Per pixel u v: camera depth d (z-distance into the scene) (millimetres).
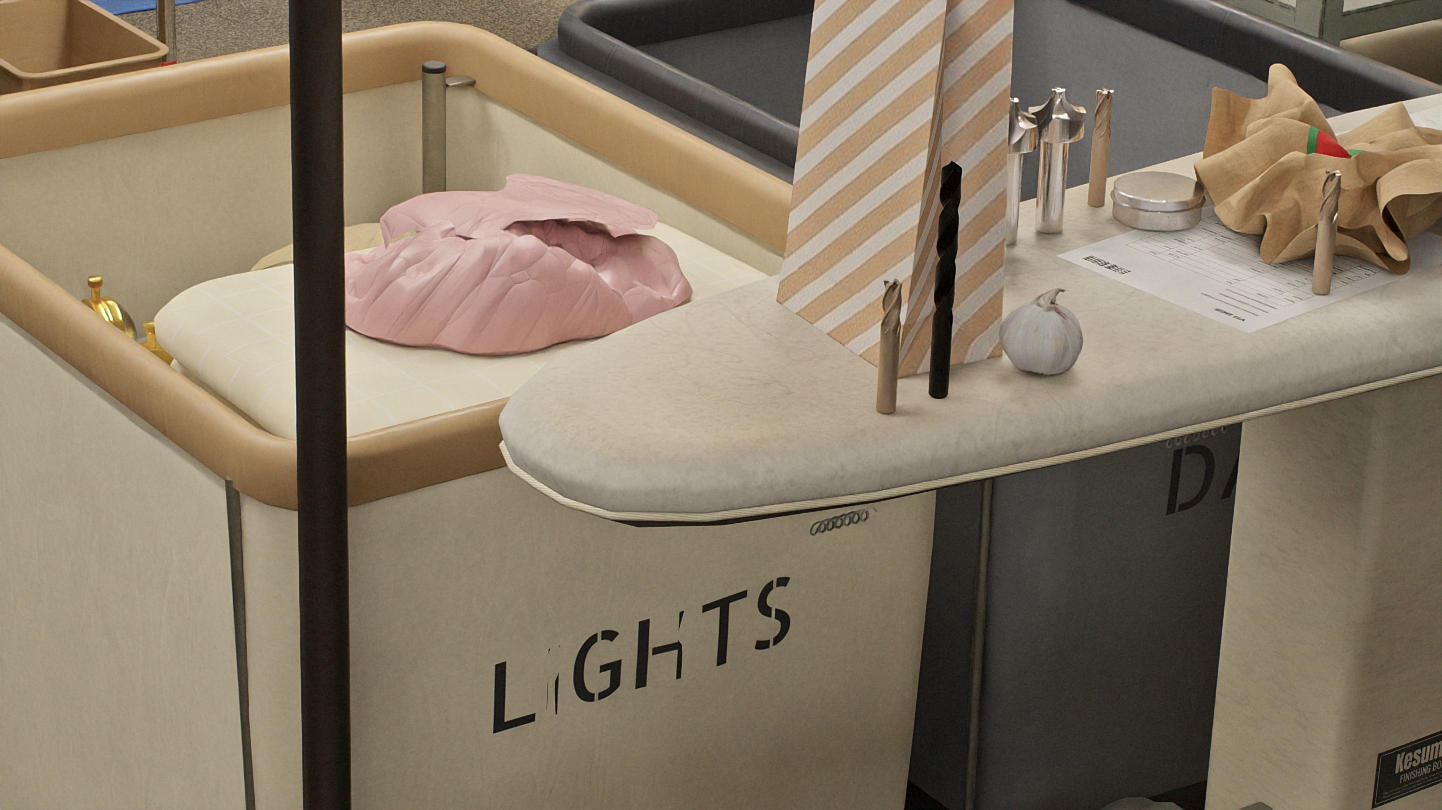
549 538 2635
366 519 2531
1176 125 3568
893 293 2142
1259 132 2470
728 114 3176
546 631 2667
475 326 2697
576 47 3353
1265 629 2644
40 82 4468
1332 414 2536
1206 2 3488
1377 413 2501
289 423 2632
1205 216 2494
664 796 2806
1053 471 2965
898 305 2147
